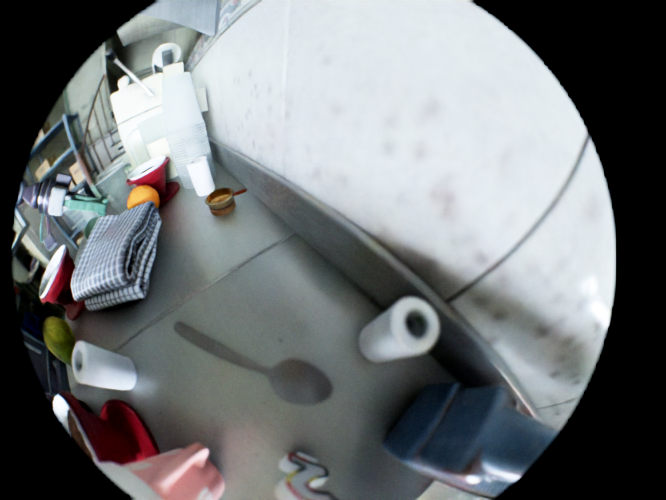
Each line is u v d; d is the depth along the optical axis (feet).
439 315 0.392
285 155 0.630
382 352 0.382
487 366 0.283
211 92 0.787
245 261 0.695
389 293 0.525
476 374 0.325
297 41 0.240
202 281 0.611
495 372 0.257
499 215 0.203
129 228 0.476
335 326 0.559
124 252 0.404
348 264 0.624
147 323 0.457
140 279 0.484
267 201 0.887
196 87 0.954
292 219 0.775
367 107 0.294
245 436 0.303
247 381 0.419
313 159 0.532
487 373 0.285
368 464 0.255
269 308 0.579
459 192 0.257
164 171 0.860
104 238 0.428
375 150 0.356
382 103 0.263
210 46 0.430
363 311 0.599
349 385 0.437
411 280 0.429
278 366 0.454
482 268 0.279
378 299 0.587
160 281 0.579
